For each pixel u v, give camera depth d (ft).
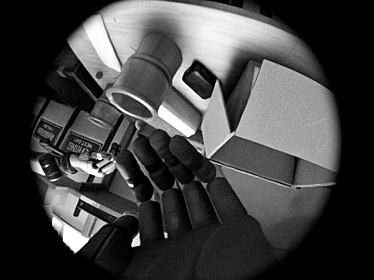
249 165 1.217
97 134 2.809
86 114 2.957
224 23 0.626
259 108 0.547
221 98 0.690
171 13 0.655
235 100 0.812
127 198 2.433
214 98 0.806
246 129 0.583
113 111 1.529
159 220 0.312
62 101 2.890
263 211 2.375
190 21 0.670
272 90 0.516
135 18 0.730
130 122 2.661
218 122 0.782
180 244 0.205
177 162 0.299
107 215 1.589
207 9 0.586
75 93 2.592
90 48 1.074
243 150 1.258
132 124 2.648
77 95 2.658
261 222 2.316
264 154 1.252
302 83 0.484
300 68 0.678
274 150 1.266
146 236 0.275
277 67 0.486
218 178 0.276
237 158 1.234
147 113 0.924
